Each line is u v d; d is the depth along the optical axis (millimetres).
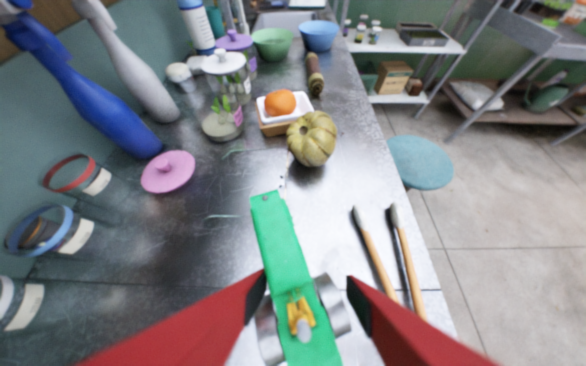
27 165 231
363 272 229
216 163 332
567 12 1002
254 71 483
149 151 333
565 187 1278
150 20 439
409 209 275
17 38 169
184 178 302
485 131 1619
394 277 225
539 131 1617
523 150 1486
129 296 218
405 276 225
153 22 449
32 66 231
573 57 849
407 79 1488
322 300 86
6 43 233
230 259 240
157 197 295
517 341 816
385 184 300
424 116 1743
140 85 319
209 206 284
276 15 858
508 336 829
